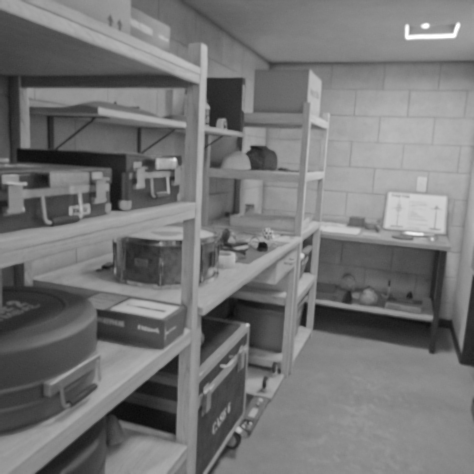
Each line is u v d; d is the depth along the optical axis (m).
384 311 3.387
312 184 4.020
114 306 1.277
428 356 3.243
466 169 3.611
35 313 0.959
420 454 2.150
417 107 3.664
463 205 3.653
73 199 0.872
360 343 3.412
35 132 1.576
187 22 2.514
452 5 2.301
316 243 3.341
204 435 1.693
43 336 0.854
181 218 1.223
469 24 2.598
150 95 2.237
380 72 3.717
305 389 2.697
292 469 2.003
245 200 3.743
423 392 2.732
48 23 0.719
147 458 1.350
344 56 3.572
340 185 3.943
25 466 0.769
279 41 3.205
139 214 1.023
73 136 1.610
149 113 1.816
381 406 2.553
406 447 2.198
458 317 3.454
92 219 0.913
